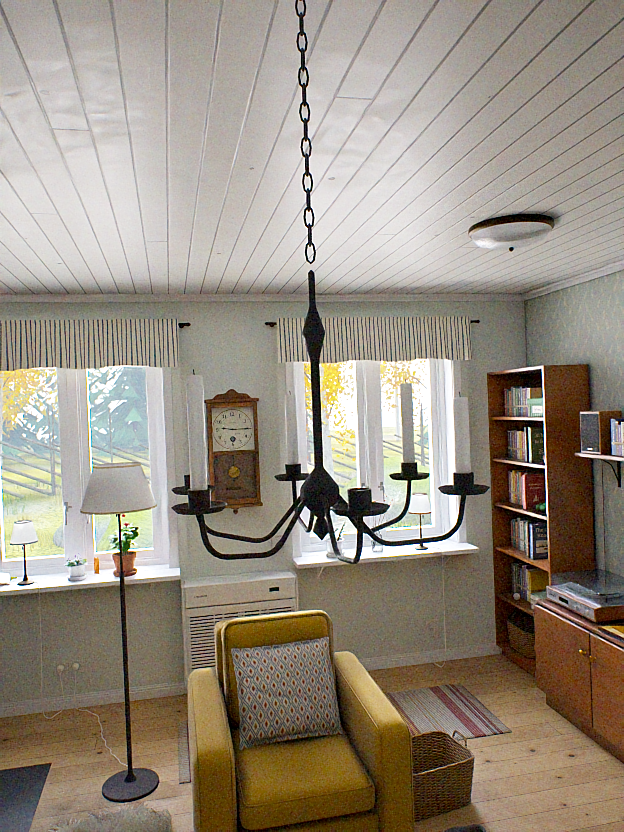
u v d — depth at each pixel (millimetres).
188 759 3236
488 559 4436
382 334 4180
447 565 4373
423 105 1578
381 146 1819
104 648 3910
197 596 3826
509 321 4456
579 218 2628
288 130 1691
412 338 4222
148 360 3845
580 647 3254
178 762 3223
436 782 2712
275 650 2662
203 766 2143
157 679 3977
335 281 3755
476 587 4419
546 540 4033
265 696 2529
